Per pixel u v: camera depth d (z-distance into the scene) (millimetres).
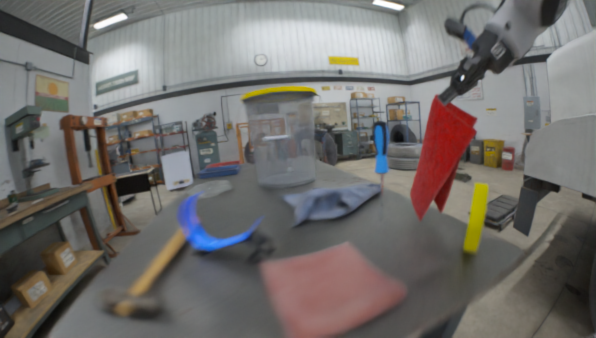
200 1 4795
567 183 485
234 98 5962
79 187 1297
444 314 185
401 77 6819
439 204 387
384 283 257
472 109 4527
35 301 624
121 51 4837
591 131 313
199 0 4760
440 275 254
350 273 299
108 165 2143
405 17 5949
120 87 5089
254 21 5547
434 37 5067
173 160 4534
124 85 5110
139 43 4933
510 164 3328
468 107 4651
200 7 5092
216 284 304
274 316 236
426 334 354
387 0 5354
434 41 5129
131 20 4555
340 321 207
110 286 270
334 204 564
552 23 100
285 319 219
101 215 2290
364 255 348
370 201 601
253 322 227
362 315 208
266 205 663
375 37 6336
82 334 153
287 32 5813
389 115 6884
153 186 5525
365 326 202
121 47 4802
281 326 219
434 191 341
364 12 6070
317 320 216
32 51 894
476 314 797
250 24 5546
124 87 5141
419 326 181
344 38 6147
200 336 200
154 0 3932
